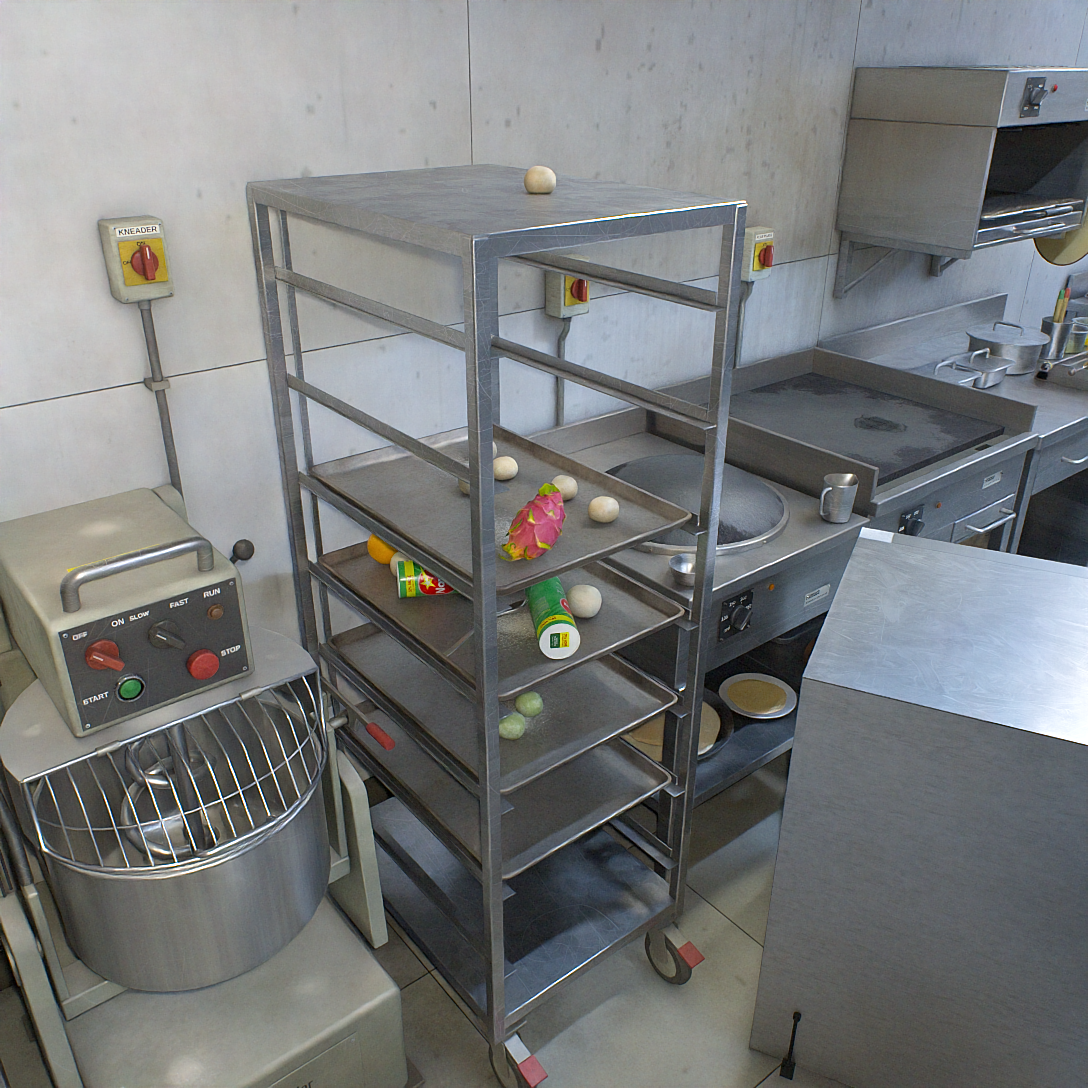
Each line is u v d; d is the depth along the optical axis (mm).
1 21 1469
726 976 2078
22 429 1685
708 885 2304
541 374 2375
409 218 1248
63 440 1734
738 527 2025
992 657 1582
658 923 2006
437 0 1883
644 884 2036
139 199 1674
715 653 1986
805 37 2537
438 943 1899
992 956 1594
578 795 1857
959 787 1495
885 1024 1746
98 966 1406
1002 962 1590
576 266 1695
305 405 1770
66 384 1705
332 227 1910
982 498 2509
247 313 1863
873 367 2852
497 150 2081
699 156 2450
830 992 1770
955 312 3423
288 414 1741
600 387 1714
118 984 1497
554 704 1806
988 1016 1645
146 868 1275
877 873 1622
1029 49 3198
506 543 1577
